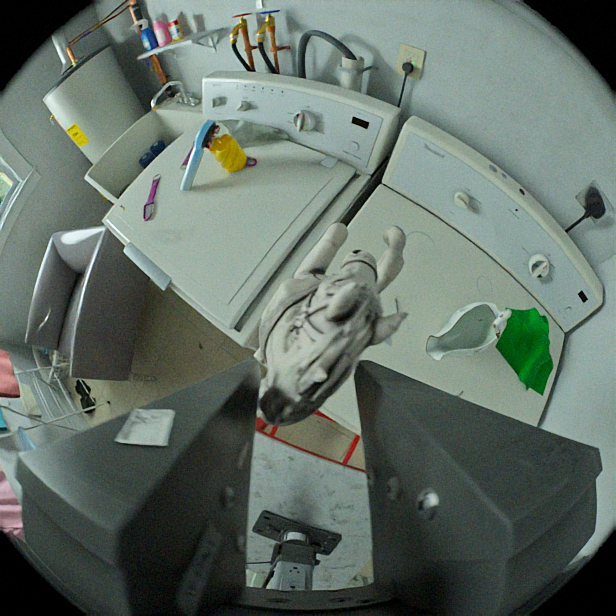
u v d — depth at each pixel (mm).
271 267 538
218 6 298
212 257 548
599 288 328
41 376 1170
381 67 447
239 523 51
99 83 482
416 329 507
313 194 576
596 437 194
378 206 578
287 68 593
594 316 375
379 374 78
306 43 413
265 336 149
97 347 863
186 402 51
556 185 377
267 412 84
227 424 55
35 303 807
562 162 301
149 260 558
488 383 470
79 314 753
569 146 239
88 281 786
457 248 547
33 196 770
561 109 170
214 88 579
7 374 537
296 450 464
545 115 235
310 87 483
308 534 391
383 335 69
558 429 358
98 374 869
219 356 1424
